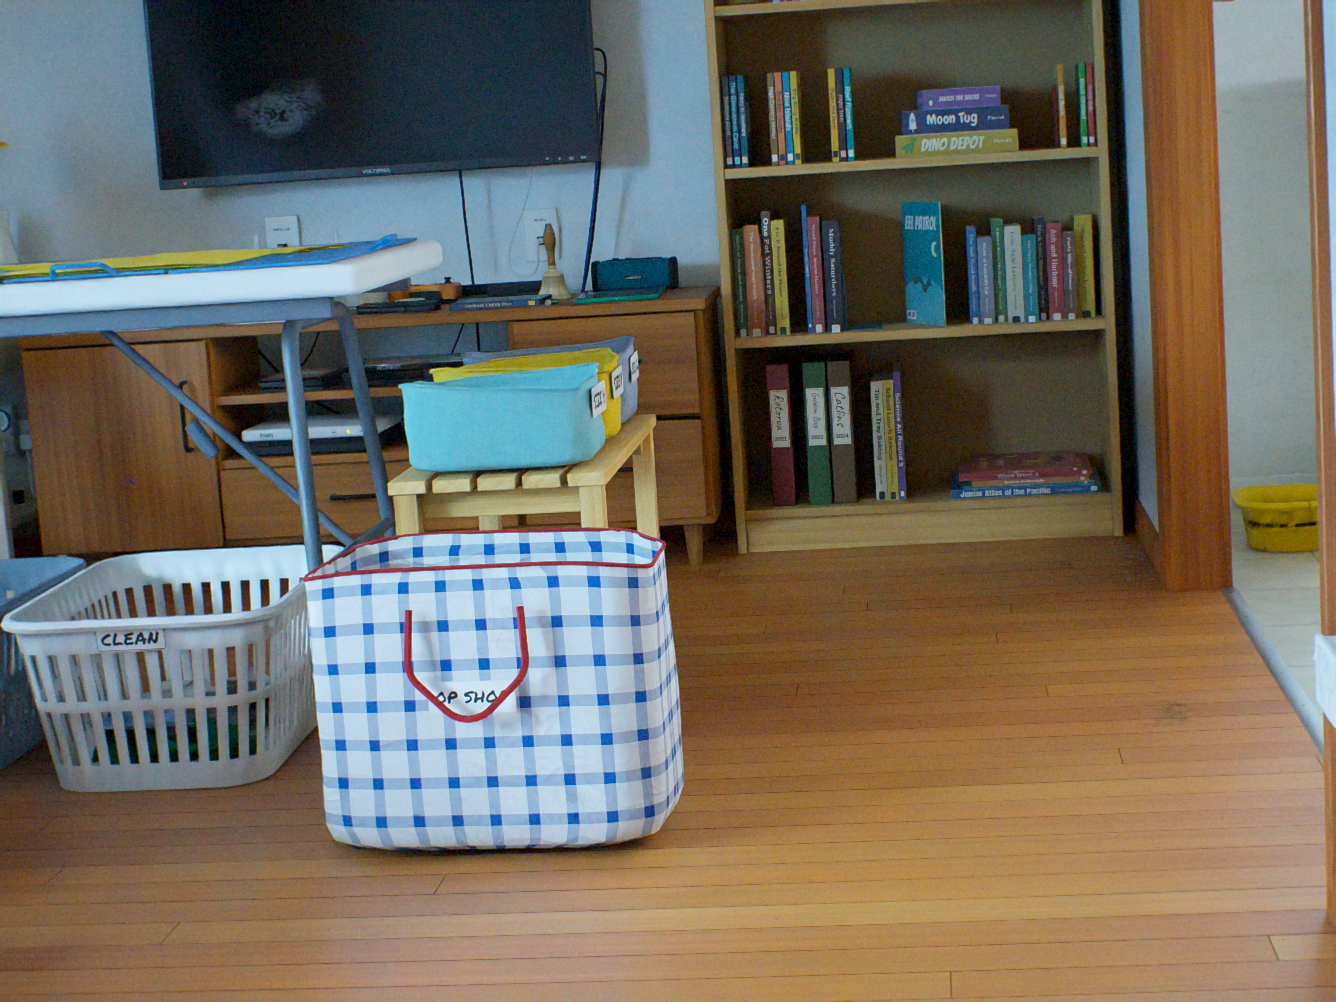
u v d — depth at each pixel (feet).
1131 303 16.535
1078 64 16.192
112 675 11.358
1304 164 17.016
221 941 9.237
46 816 11.175
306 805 11.089
